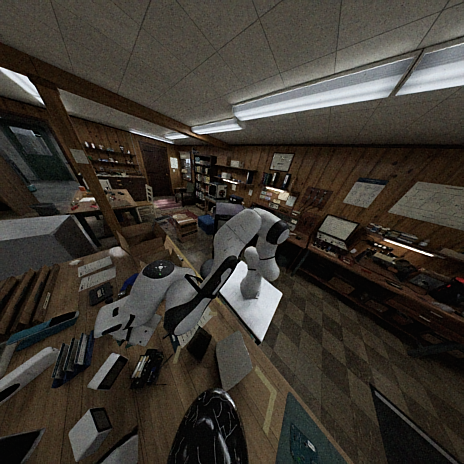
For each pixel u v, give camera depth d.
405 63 0.462
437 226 1.183
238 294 0.754
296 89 0.722
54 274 0.594
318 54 0.521
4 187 2.050
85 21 0.552
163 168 4.415
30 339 0.401
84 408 0.314
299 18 0.416
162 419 0.319
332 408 0.831
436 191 1.129
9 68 0.861
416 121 0.816
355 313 1.535
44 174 4.254
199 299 0.252
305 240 1.813
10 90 1.629
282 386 0.406
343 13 0.383
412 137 1.020
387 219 1.409
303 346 1.133
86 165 1.294
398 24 0.383
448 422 0.850
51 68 0.924
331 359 1.077
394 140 1.132
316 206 1.890
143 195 3.901
